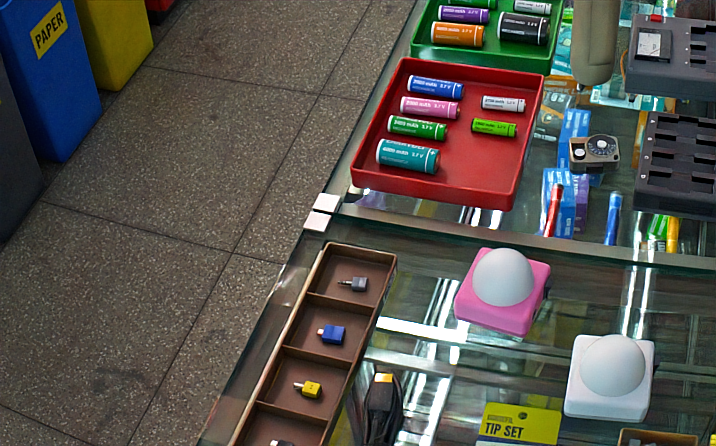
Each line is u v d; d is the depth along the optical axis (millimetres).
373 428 651
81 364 1785
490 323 743
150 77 2634
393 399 674
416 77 1022
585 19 964
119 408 1689
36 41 2154
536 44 1074
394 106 1010
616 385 639
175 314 1902
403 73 1052
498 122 954
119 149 2377
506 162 922
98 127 2458
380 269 820
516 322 726
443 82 1010
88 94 2422
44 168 2326
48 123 2247
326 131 2385
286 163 2294
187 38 2786
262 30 2790
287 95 2521
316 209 893
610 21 949
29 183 2182
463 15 1121
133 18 2612
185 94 2557
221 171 2284
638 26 1034
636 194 836
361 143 930
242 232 2104
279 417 690
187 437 1629
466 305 743
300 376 725
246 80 2591
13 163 2108
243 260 2029
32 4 2120
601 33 956
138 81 2622
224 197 2205
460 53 1050
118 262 2038
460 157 934
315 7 2872
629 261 803
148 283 1981
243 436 667
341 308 781
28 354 1805
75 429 1640
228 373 1764
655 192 829
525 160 915
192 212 2167
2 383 1733
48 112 2240
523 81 1009
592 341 694
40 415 1666
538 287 749
